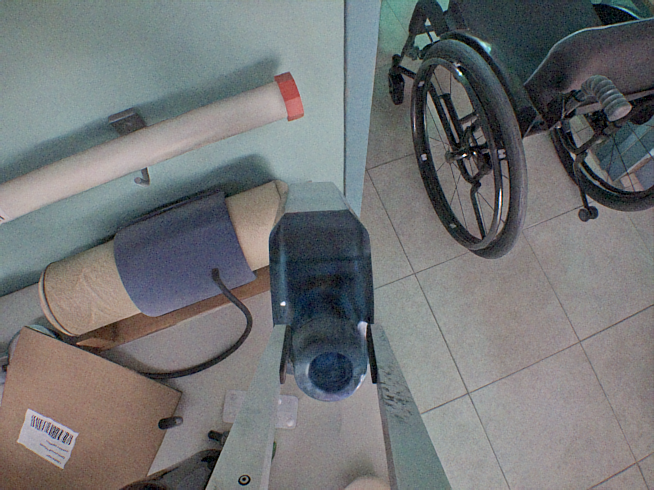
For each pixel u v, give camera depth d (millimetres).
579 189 1333
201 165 476
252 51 352
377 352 175
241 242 449
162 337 536
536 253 1374
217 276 437
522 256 1373
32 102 309
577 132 1516
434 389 1252
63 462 484
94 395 500
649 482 1130
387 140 1529
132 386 503
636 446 1166
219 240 439
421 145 1416
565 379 1243
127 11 275
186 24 303
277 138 484
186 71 345
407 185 1469
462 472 1173
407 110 1568
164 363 525
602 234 1386
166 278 437
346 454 484
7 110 305
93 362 502
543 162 1480
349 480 475
